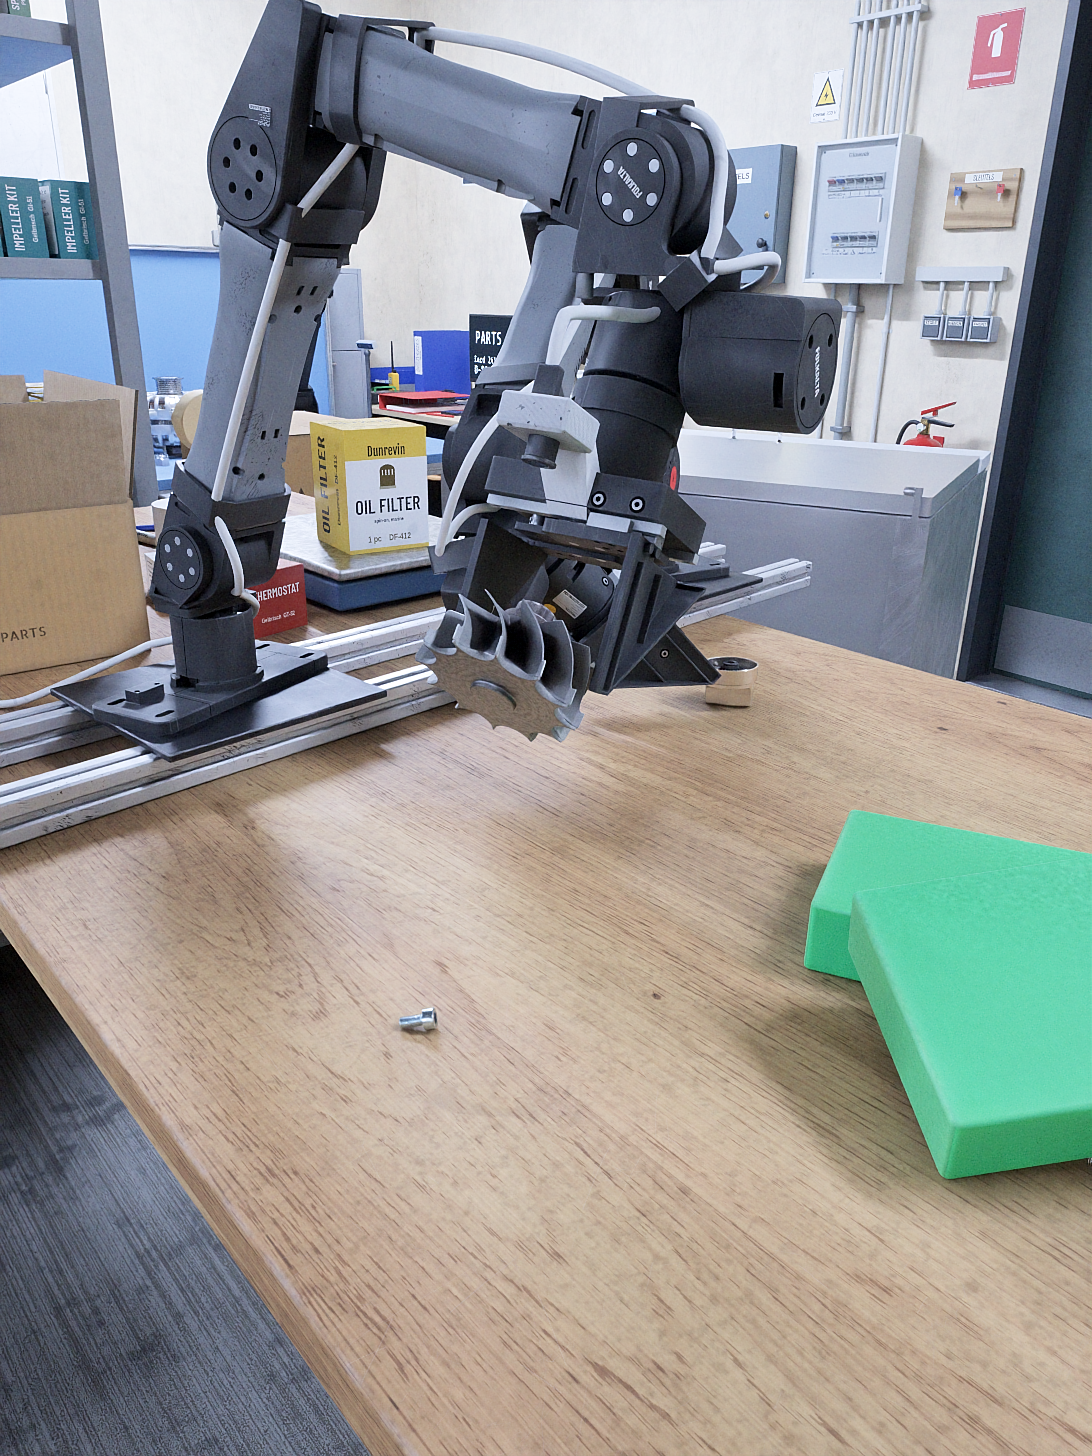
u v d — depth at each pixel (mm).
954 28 3260
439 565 765
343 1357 359
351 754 826
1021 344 3332
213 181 637
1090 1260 400
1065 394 3410
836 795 771
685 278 508
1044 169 3163
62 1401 1282
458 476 725
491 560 568
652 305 546
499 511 786
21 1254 1475
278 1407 1279
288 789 766
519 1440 334
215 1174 432
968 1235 410
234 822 718
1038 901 491
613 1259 397
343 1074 488
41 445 929
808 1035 519
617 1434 336
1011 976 461
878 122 3508
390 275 5437
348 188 653
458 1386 350
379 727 878
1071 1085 419
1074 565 3516
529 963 572
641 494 523
